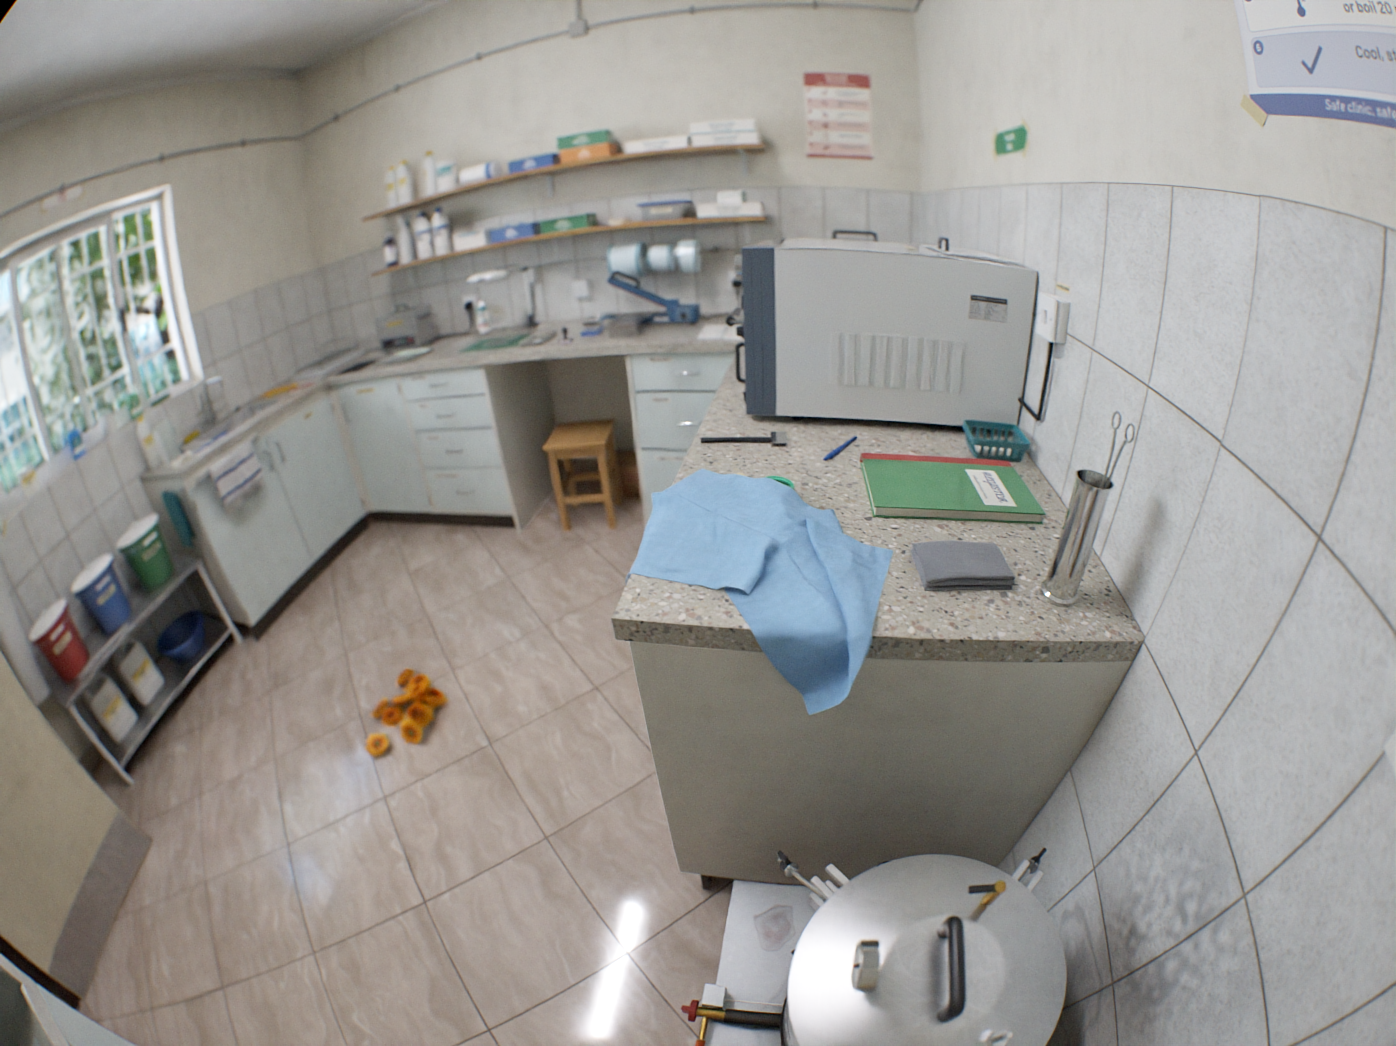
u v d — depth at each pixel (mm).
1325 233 203
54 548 1086
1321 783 229
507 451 2476
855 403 1209
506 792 1461
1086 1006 482
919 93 1771
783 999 708
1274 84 180
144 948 688
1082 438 839
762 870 1101
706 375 2085
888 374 1157
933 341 1093
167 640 1716
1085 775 717
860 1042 386
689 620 721
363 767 1495
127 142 925
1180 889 397
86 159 722
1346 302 203
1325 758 233
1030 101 817
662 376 2114
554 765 1549
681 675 771
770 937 810
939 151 1649
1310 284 248
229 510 1737
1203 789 416
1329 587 265
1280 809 277
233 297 2013
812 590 740
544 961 1039
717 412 1348
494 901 1167
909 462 1031
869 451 1128
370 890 1138
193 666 1688
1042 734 737
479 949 1047
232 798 1295
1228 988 238
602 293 2540
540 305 2612
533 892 1199
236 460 1736
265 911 992
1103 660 641
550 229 2224
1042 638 643
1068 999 537
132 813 1095
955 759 793
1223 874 331
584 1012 934
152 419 1634
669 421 2216
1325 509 273
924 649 677
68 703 941
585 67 1899
